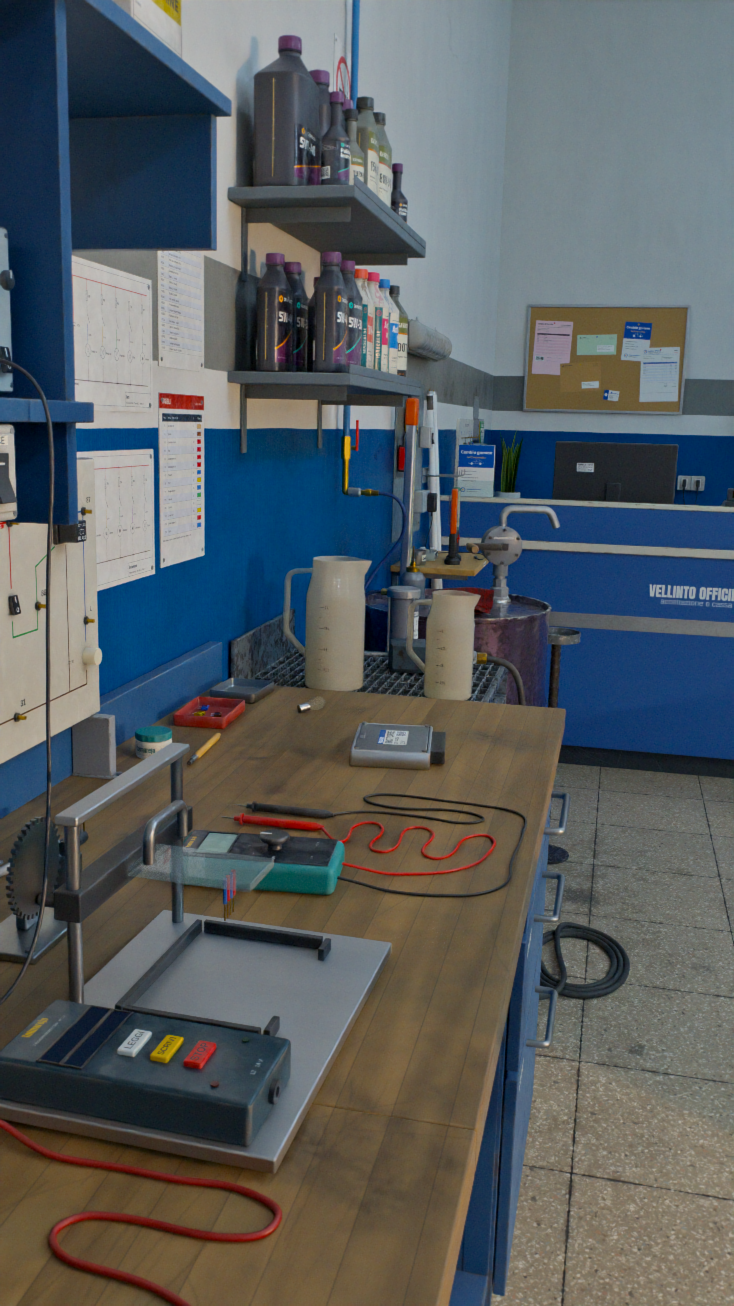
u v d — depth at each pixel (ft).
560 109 20.309
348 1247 2.299
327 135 6.903
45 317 3.514
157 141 4.639
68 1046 2.700
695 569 14.716
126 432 5.809
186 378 6.547
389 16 10.919
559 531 14.993
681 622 14.877
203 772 5.362
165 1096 2.542
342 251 8.989
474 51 16.303
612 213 20.449
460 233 16.220
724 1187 6.974
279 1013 3.092
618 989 9.407
